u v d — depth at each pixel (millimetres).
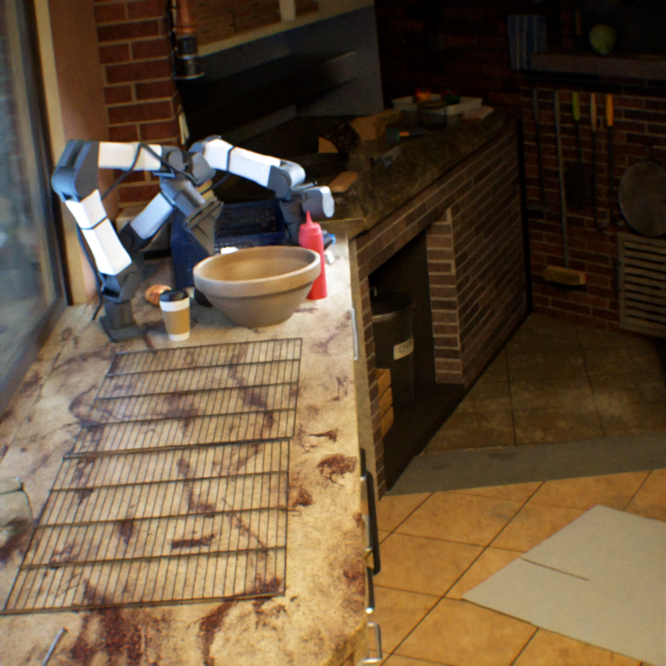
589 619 3337
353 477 2169
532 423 4614
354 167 4571
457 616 3442
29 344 2874
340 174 4145
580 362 5138
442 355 4948
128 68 3719
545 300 5697
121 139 3782
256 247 3126
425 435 4550
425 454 4453
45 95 3121
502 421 4658
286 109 5617
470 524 3941
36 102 3074
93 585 1887
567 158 5386
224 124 4452
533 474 4219
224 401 2552
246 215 4027
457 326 4889
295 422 2413
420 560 3758
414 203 4371
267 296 2891
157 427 2455
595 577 3541
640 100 5006
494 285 5331
